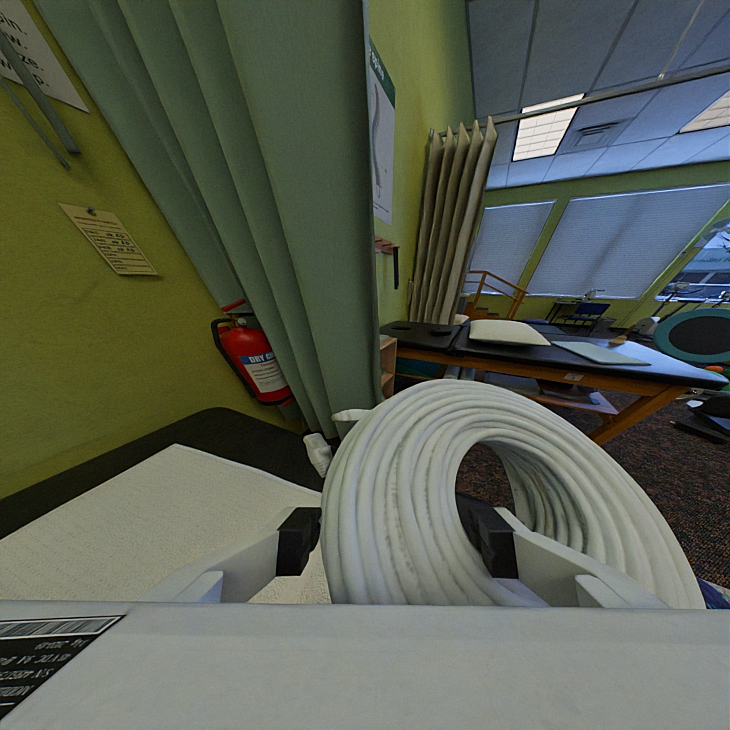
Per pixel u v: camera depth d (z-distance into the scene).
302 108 0.274
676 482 1.046
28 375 0.377
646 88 1.054
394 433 0.086
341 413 0.131
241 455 0.419
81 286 0.397
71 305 0.394
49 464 0.431
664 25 1.375
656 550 0.079
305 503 0.327
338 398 0.666
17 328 0.354
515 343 1.097
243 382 0.659
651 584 0.073
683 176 3.023
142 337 0.493
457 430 0.095
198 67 0.255
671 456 1.205
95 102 0.338
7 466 0.388
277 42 0.237
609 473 0.099
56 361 0.399
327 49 0.263
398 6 0.846
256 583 0.057
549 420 0.116
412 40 0.982
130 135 0.367
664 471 1.107
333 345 0.527
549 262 4.236
